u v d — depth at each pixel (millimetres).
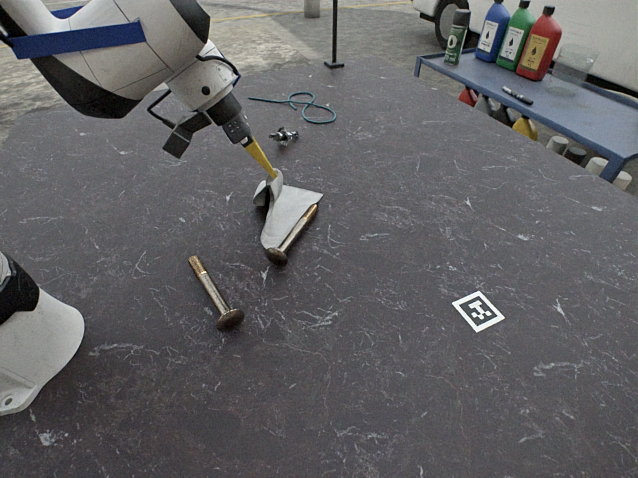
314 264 563
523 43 1264
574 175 753
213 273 549
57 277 543
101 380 422
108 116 362
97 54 317
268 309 499
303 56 4117
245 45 4485
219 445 370
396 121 945
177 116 974
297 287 528
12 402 393
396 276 544
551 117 1036
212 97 447
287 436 377
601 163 1130
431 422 387
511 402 402
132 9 311
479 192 706
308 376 427
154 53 336
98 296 516
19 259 571
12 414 390
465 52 1508
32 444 368
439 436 376
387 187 718
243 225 633
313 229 624
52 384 417
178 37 337
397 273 548
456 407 399
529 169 769
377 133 893
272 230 620
